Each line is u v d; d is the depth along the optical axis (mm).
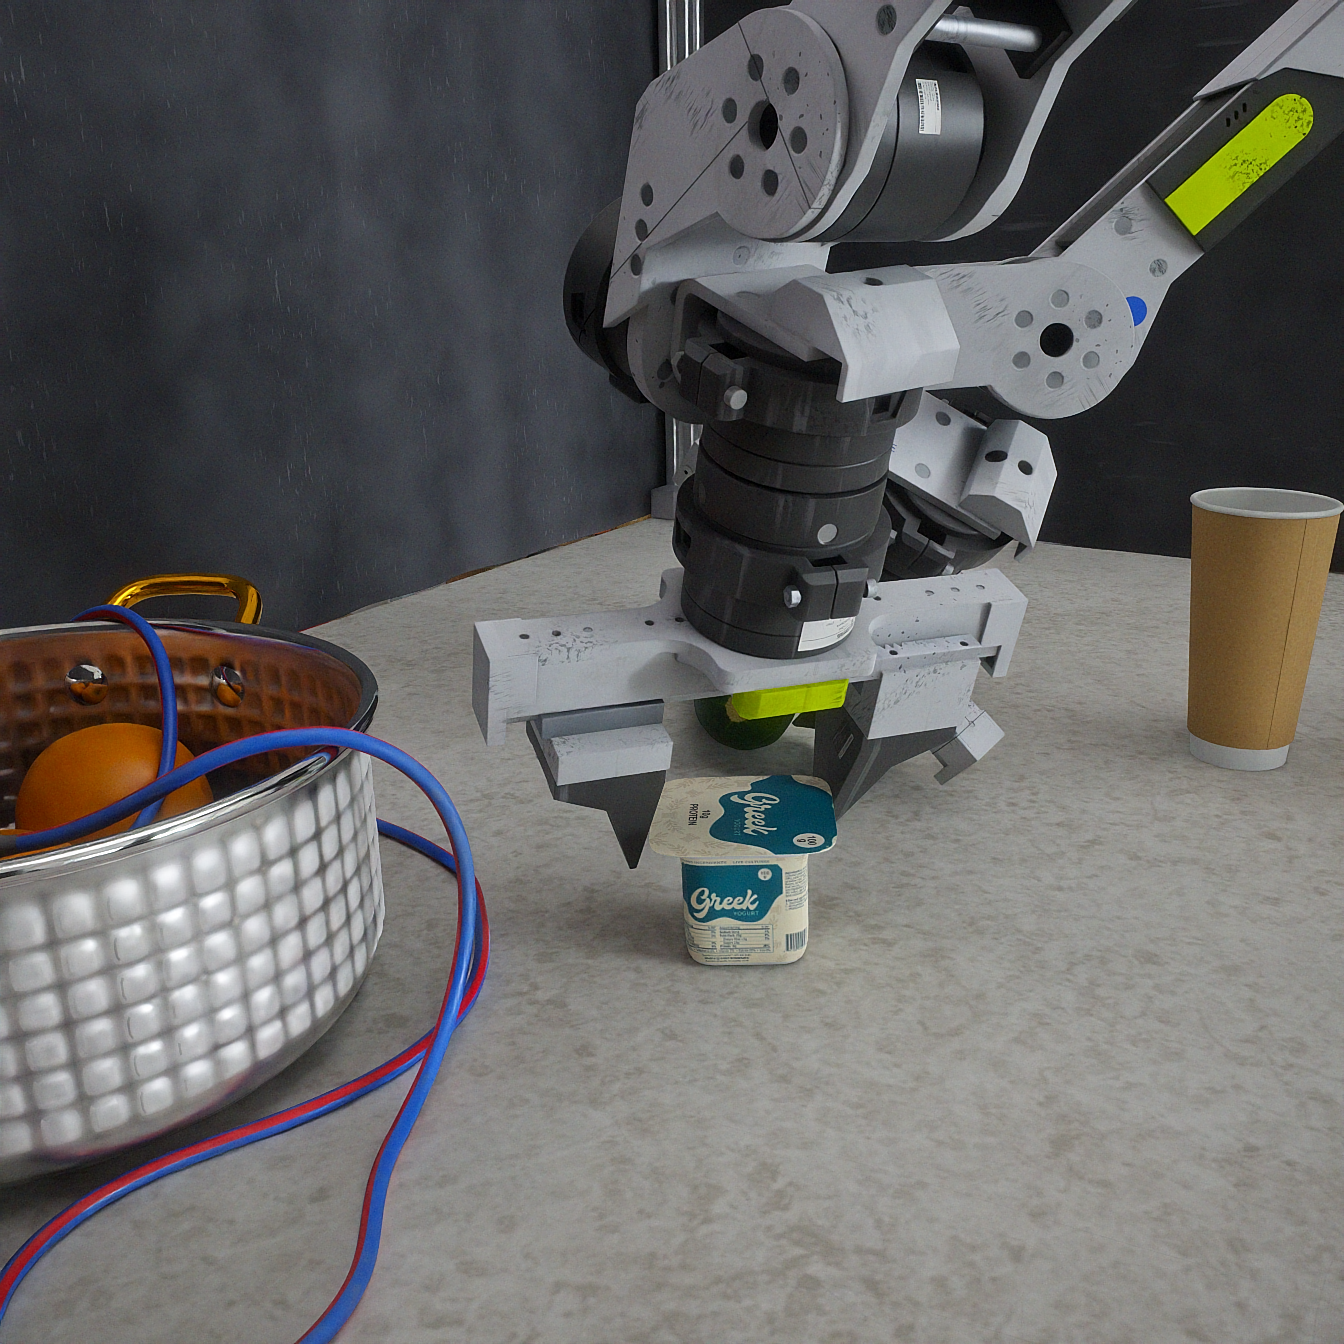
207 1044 356
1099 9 310
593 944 480
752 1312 310
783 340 353
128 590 545
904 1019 429
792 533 380
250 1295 317
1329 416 972
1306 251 949
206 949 350
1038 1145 367
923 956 467
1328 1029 417
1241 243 971
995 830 567
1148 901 502
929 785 615
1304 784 607
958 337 466
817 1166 361
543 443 1095
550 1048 417
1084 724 689
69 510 733
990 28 310
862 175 315
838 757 472
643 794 434
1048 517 1106
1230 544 593
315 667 486
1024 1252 327
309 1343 296
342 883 400
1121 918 490
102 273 731
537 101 1023
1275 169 444
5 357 686
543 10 1011
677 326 391
